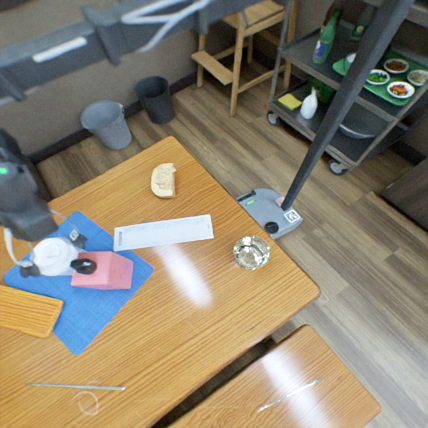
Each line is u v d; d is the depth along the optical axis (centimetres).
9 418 50.3
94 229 67.0
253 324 53.3
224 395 73.4
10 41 117.5
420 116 123.3
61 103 153.3
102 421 48.5
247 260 57.7
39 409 50.4
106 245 64.6
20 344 56.3
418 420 97.4
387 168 147.1
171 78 182.7
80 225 67.9
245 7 31.3
